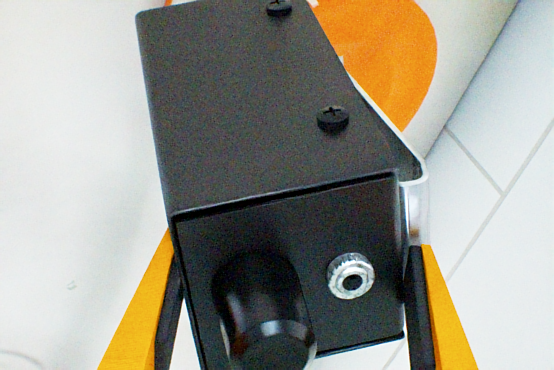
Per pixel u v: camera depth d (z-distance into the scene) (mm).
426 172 169
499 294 478
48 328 456
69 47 345
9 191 381
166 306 153
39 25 331
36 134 367
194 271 159
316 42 194
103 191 408
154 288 153
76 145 381
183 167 162
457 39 451
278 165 159
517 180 465
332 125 166
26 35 332
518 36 459
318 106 173
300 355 149
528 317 464
